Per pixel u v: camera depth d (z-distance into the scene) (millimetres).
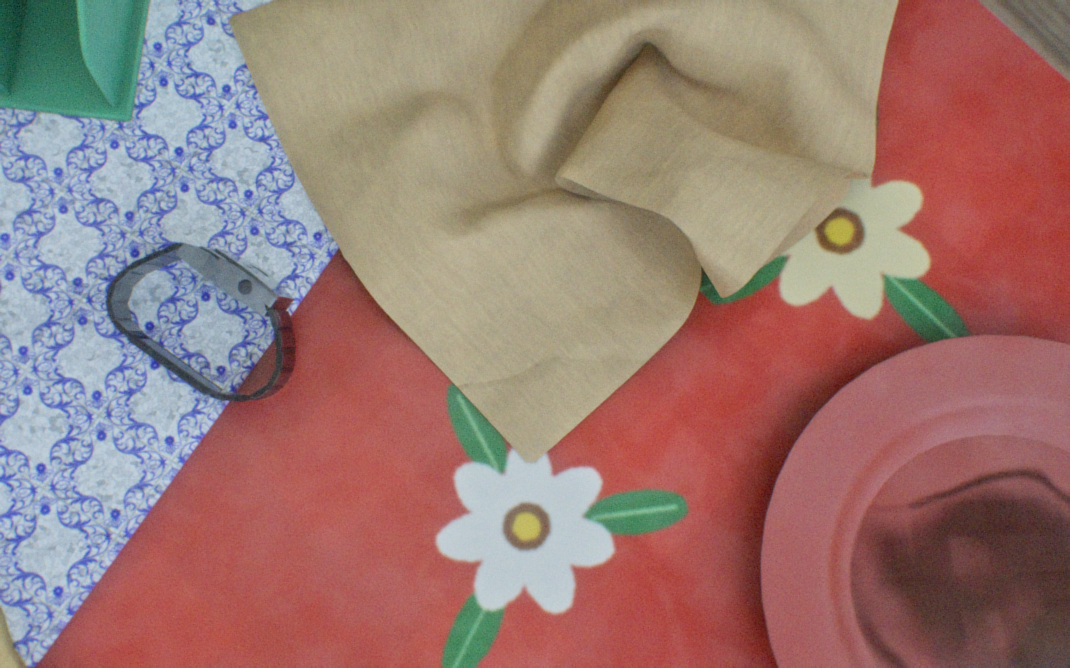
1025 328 618
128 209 603
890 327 615
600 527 584
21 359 584
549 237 596
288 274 600
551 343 598
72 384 582
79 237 598
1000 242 628
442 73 627
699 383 603
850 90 620
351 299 603
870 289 619
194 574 570
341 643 566
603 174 586
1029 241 629
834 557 576
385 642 567
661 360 604
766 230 558
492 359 595
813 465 580
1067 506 595
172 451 578
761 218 558
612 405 598
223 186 608
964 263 624
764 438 599
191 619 565
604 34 587
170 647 562
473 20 628
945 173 635
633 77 613
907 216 628
